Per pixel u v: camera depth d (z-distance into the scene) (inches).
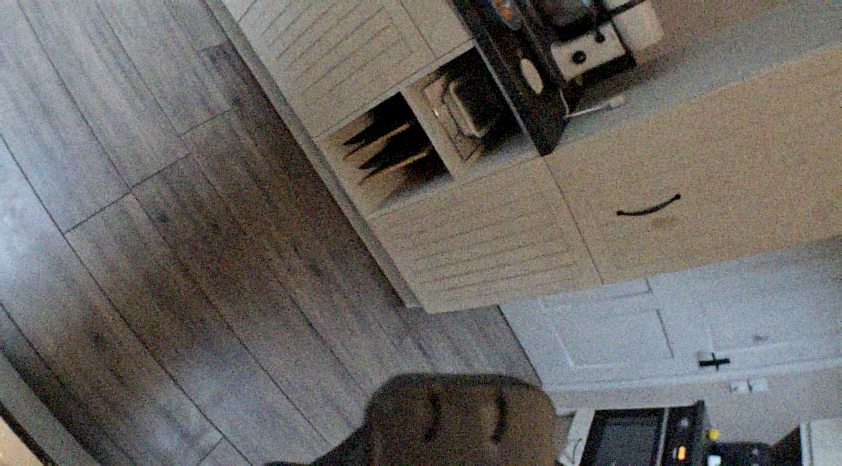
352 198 63.35
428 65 46.74
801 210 31.35
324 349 61.37
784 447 67.28
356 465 8.32
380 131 58.73
